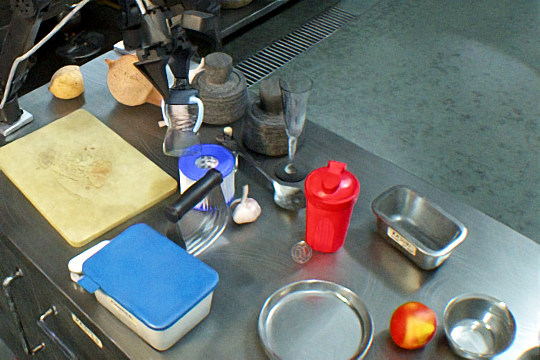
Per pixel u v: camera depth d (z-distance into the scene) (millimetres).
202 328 1041
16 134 1555
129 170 1370
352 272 1073
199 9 1347
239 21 3309
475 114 2681
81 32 3212
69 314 1237
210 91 1446
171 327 981
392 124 2732
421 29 3311
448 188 2362
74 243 1231
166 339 993
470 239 1070
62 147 1466
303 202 1214
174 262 1054
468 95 2796
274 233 1181
